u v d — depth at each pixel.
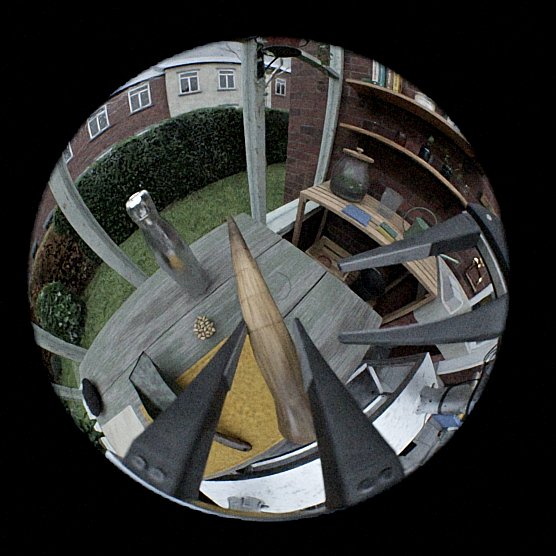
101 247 0.209
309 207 0.922
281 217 0.851
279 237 0.426
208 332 0.273
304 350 0.066
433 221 0.418
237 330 0.085
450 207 0.264
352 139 0.498
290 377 0.072
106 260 0.241
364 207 0.599
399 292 0.793
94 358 0.186
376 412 0.287
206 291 0.335
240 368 0.245
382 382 0.814
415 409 0.204
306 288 0.340
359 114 0.325
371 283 0.977
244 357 0.256
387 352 0.955
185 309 0.310
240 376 0.236
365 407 0.643
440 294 0.331
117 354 0.223
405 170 0.395
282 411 0.063
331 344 0.272
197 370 0.236
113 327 0.262
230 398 0.211
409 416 0.199
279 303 0.321
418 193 0.414
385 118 0.238
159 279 0.352
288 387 0.069
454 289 0.331
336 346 0.269
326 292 0.334
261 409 0.202
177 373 0.232
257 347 0.084
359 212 0.552
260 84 0.158
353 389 0.830
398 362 0.513
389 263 0.066
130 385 0.188
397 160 0.392
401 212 0.585
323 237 1.132
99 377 0.158
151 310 0.304
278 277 0.355
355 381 0.864
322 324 0.295
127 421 0.116
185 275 0.248
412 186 0.422
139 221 0.134
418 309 0.468
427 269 0.402
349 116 0.377
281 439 0.163
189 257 0.240
